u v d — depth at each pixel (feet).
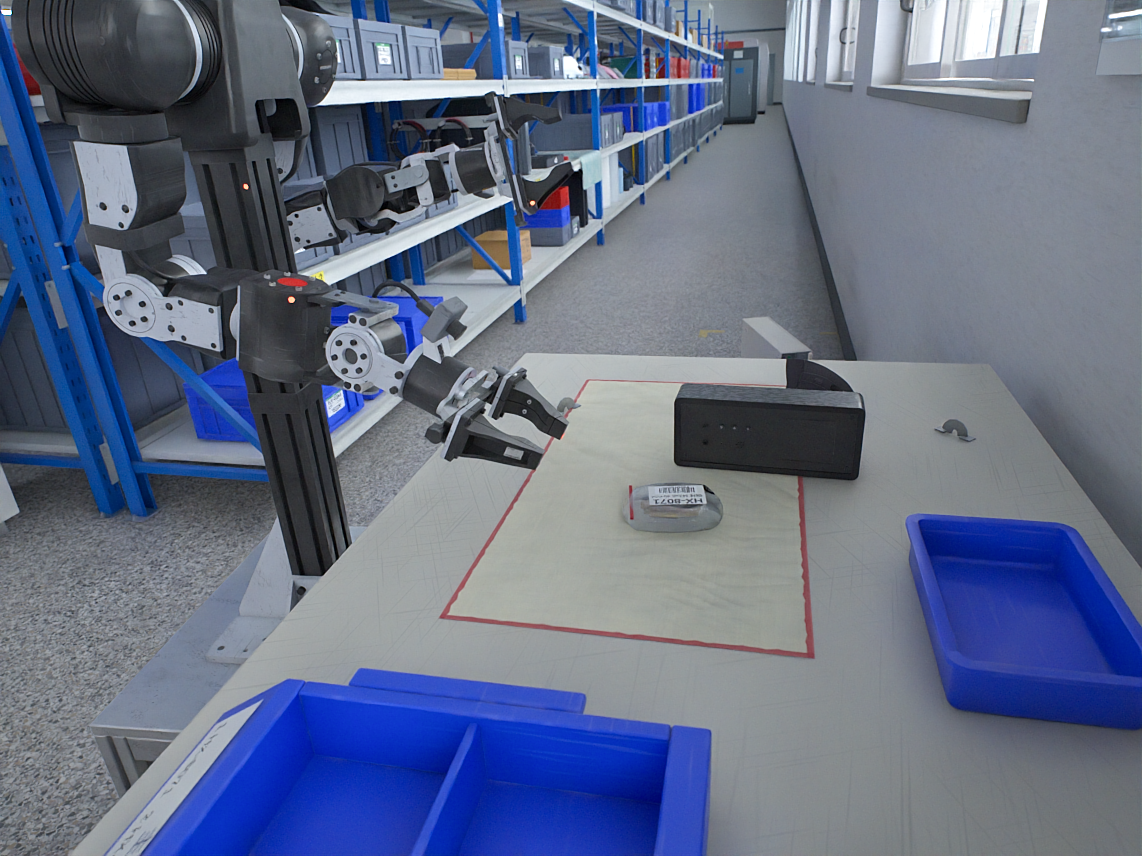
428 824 1.189
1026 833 1.297
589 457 2.702
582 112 24.723
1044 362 3.165
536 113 3.197
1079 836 1.286
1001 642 1.712
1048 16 3.297
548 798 1.392
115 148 2.110
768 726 1.542
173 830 1.178
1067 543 1.877
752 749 1.491
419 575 2.093
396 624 1.903
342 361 2.277
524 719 1.353
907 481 2.432
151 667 3.177
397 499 2.497
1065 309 2.968
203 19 2.273
